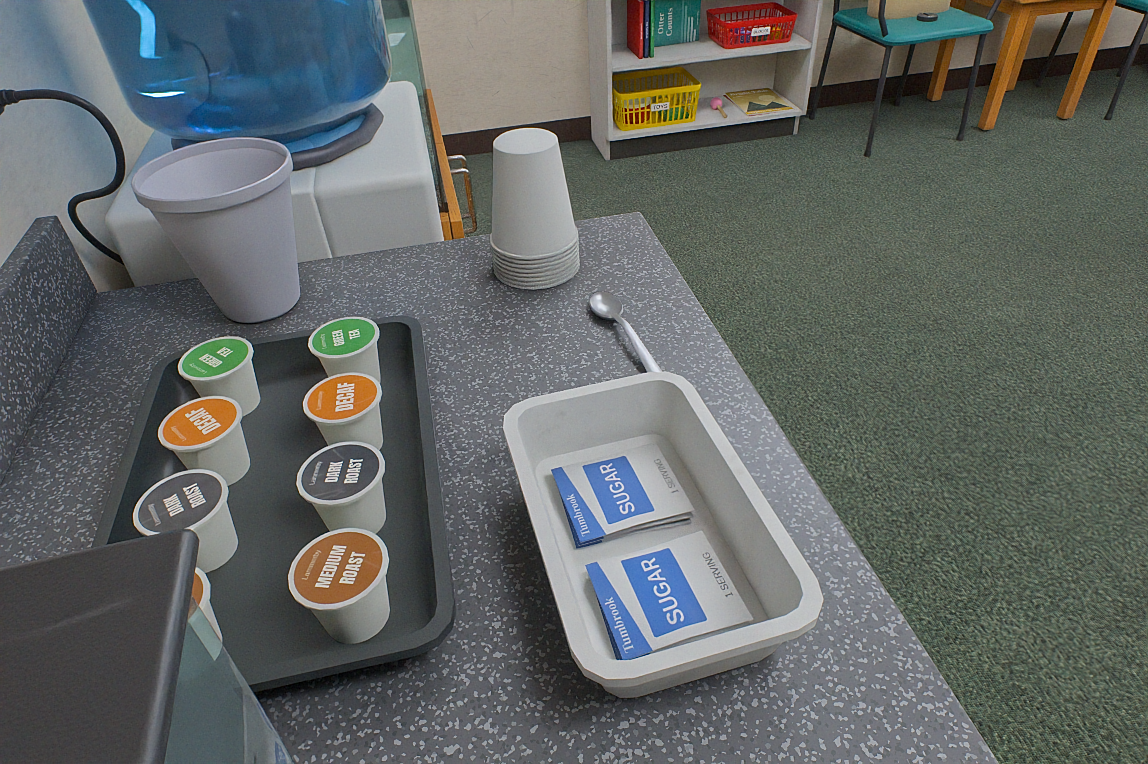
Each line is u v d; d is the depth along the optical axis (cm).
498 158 61.9
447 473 50.3
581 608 40.8
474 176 301.7
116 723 11.6
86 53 82.0
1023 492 162.2
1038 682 129.6
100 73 84.8
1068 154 290.8
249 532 46.7
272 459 51.6
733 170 294.3
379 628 40.7
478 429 53.5
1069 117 315.6
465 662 39.6
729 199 275.3
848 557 43.5
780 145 310.7
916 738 35.5
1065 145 297.3
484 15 286.8
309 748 36.5
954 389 189.0
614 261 70.5
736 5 303.7
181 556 14.1
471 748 36.1
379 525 46.1
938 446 174.0
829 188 278.3
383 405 55.4
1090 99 333.1
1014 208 259.7
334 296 68.1
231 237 58.2
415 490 48.3
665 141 307.9
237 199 56.0
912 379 192.7
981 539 153.2
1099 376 190.1
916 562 149.7
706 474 45.5
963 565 148.6
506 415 47.0
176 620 13.1
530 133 63.5
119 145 58.2
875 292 224.1
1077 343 200.8
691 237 255.0
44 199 67.6
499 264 67.3
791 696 37.3
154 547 14.3
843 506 161.6
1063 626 137.5
